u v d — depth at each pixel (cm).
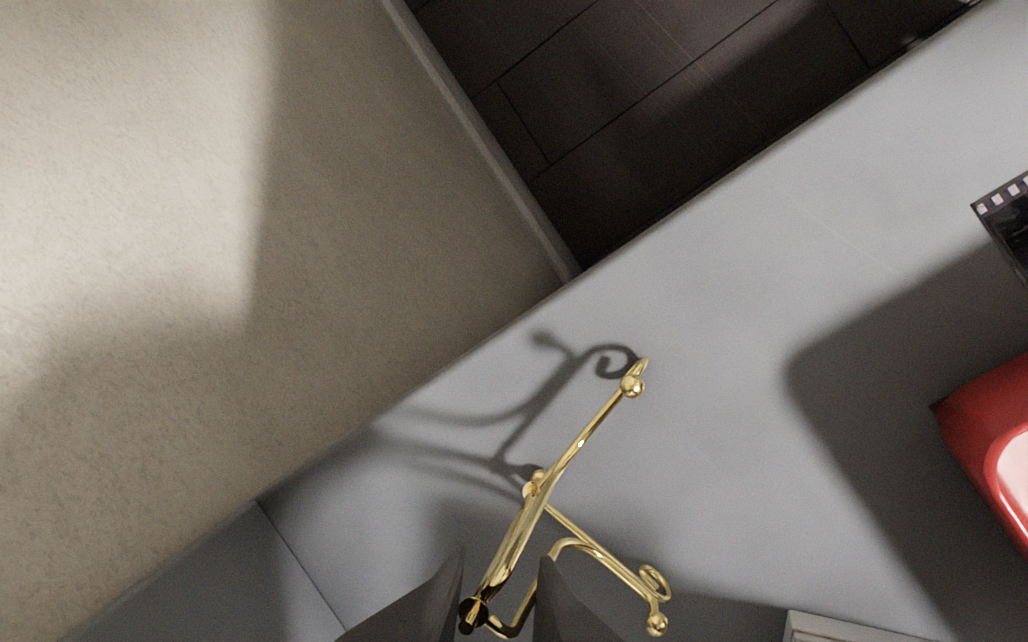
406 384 54.0
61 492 28.1
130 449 31.5
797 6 107.5
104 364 32.8
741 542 28.9
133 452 31.6
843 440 27.5
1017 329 25.9
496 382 29.6
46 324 31.6
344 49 84.6
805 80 108.8
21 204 34.0
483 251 86.5
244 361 40.5
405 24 109.5
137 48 49.1
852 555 28.2
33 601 25.3
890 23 105.7
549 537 30.3
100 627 24.0
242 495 35.2
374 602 32.3
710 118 112.0
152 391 34.2
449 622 19.5
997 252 25.6
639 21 111.6
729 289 27.4
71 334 32.3
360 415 46.9
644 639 30.3
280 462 38.5
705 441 28.5
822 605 28.7
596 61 113.7
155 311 37.1
